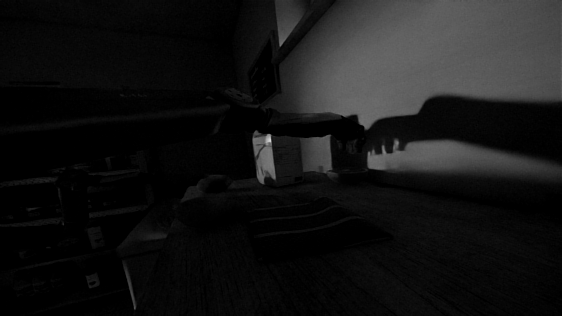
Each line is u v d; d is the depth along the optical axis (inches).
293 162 21.02
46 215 46.62
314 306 5.11
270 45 37.21
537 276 5.58
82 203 31.50
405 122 15.87
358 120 20.47
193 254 8.16
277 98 39.21
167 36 62.04
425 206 11.76
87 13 50.39
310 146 30.41
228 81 69.49
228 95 11.83
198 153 68.40
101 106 6.76
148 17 53.45
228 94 11.90
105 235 51.15
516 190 10.76
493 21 10.50
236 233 9.89
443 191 14.14
